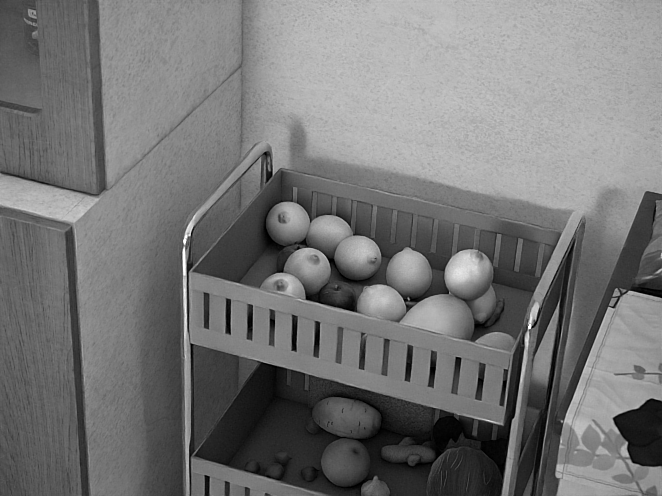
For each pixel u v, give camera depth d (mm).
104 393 1850
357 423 2111
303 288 1863
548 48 1867
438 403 1745
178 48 1826
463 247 1976
